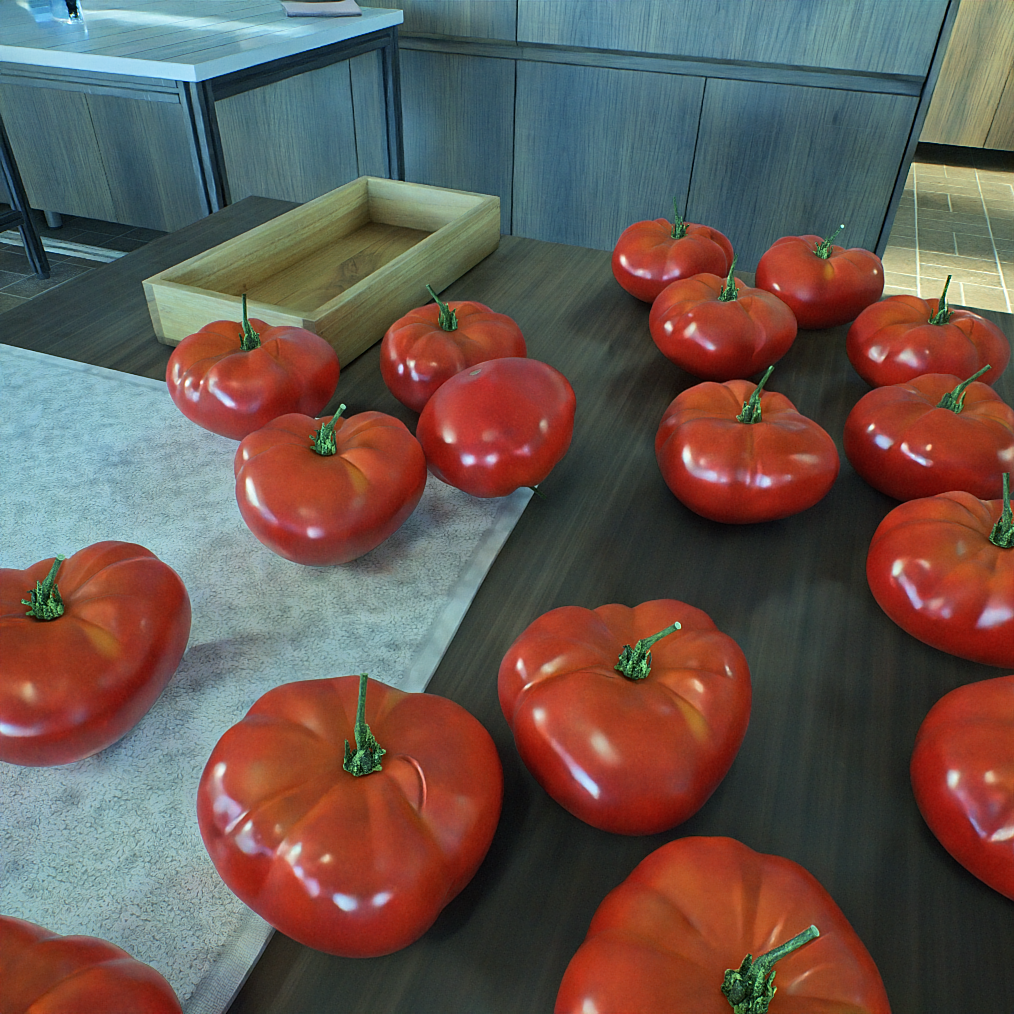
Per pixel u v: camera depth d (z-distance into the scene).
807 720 0.368
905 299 0.583
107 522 0.461
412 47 2.135
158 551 0.442
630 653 0.309
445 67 2.090
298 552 0.394
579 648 0.312
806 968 0.224
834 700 0.377
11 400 0.563
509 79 2.051
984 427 0.451
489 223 0.776
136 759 0.339
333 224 0.788
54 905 0.291
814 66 1.806
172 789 0.329
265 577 0.428
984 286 2.755
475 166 2.207
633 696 0.298
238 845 0.258
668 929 0.236
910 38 1.717
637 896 0.247
